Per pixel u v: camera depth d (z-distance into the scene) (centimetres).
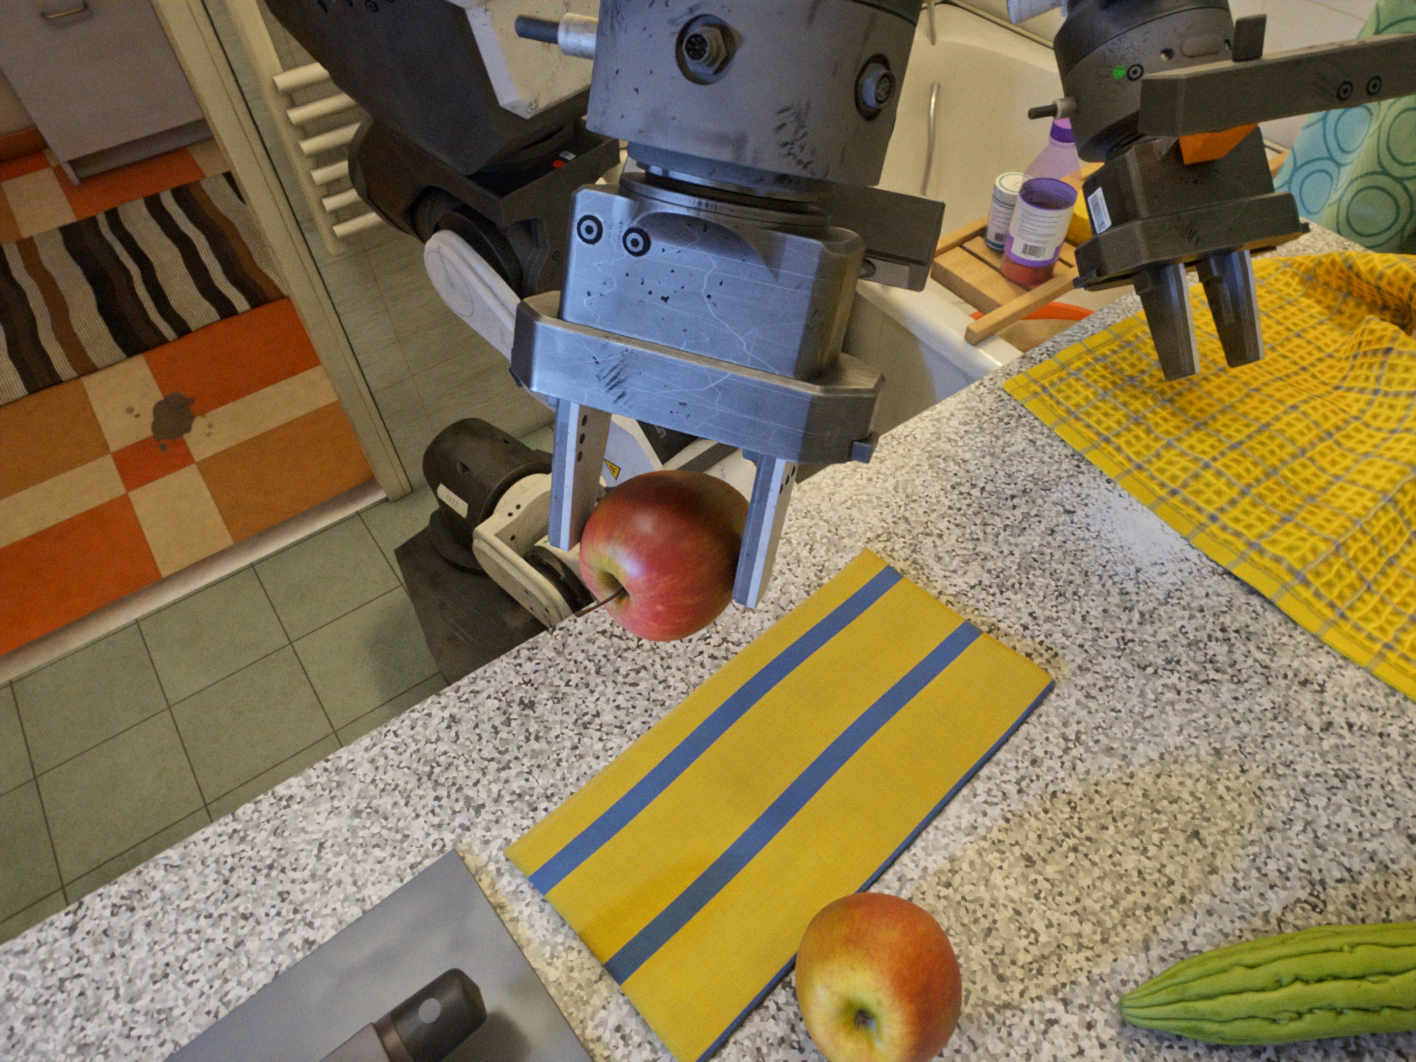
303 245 131.0
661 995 36.1
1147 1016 34.3
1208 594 47.7
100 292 214.6
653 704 44.5
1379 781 41.2
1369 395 54.3
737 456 89.9
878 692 44.4
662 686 45.1
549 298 30.4
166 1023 36.3
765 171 24.6
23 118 252.1
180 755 141.0
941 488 52.7
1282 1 128.3
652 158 25.3
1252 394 55.6
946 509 51.7
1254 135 49.1
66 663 151.9
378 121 78.8
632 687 45.2
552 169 74.6
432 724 44.2
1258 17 40.7
